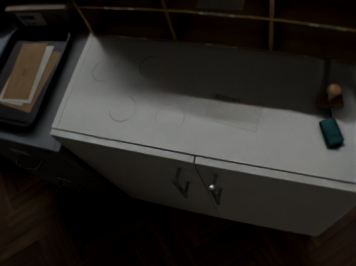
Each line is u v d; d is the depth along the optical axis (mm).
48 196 1756
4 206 1784
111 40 1023
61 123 944
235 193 1001
